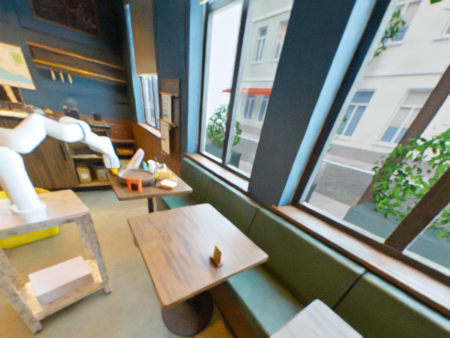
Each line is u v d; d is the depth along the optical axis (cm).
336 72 93.2
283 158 118.3
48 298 122.5
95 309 138.2
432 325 72.5
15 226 90.3
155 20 227.0
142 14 272.7
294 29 100.2
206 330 135.2
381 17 84.8
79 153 262.5
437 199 81.1
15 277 125.4
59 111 370.7
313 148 116.2
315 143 114.5
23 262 165.4
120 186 150.1
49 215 100.5
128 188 149.1
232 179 169.0
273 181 128.3
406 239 91.0
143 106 384.1
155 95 325.1
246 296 110.8
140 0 268.6
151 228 108.0
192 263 88.6
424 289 79.6
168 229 109.4
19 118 211.5
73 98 372.0
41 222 96.3
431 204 82.6
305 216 122.8
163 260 87.7
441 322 71.7
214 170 185.4
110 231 214.0
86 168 278.4
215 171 183.0
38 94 347.4
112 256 182.5
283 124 114.1
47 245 184.6
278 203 128.5
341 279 93.9
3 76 319.1
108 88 391.3
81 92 373.8
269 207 136.0
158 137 300.7
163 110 254.7
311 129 105.1
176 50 202.5
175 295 73.0
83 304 140.4
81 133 112.6
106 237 204.6
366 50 90.2
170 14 197.9
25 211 99.1
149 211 189.4
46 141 232.3
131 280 162.0
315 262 103.1
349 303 92.1
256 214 135.0
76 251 182.5
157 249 93.6
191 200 211.6
